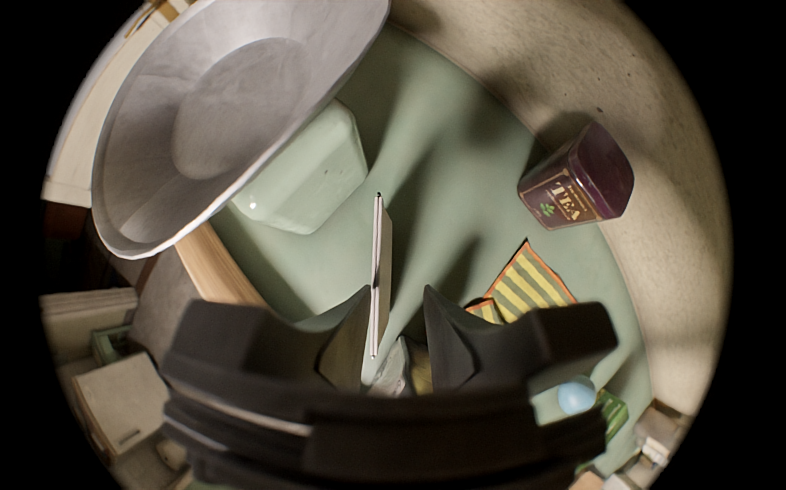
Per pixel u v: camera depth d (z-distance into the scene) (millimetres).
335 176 187
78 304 571
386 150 268
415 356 203
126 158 85
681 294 140
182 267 1178
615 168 141
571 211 191
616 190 141
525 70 194
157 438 937
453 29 216
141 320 1196
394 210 267
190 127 113
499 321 250
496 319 250
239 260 273
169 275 1183
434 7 196
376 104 269
